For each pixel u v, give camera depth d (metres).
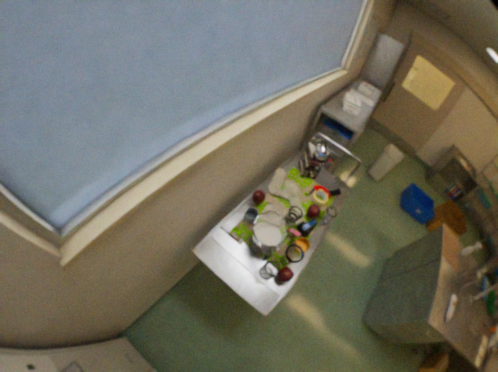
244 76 0.677
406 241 1.964
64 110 0.281
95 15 0.199
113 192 0.509
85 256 0.470
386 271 1.654
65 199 0.398
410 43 1.825
